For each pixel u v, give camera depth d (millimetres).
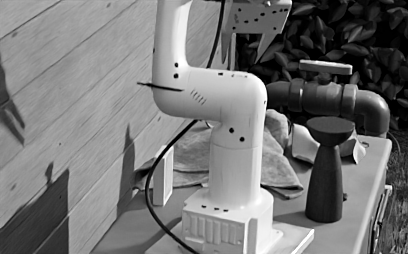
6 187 2154
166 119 3219
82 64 2480
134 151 2947
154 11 2972
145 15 2897
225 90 1752
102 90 2639
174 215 1997
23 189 2238
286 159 2175
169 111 1783
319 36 4451
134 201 2046
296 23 4524
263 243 1824
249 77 1764
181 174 2154
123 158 2860
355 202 2074
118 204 2872
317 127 1940
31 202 2288
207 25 3568
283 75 4528
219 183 1803
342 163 2245
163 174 2010
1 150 2106
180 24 1775
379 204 2311
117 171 2824
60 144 2405
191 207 1806
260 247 1814
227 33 2160
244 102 1750
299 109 2783
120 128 2809
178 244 1841
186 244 1794
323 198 1972
